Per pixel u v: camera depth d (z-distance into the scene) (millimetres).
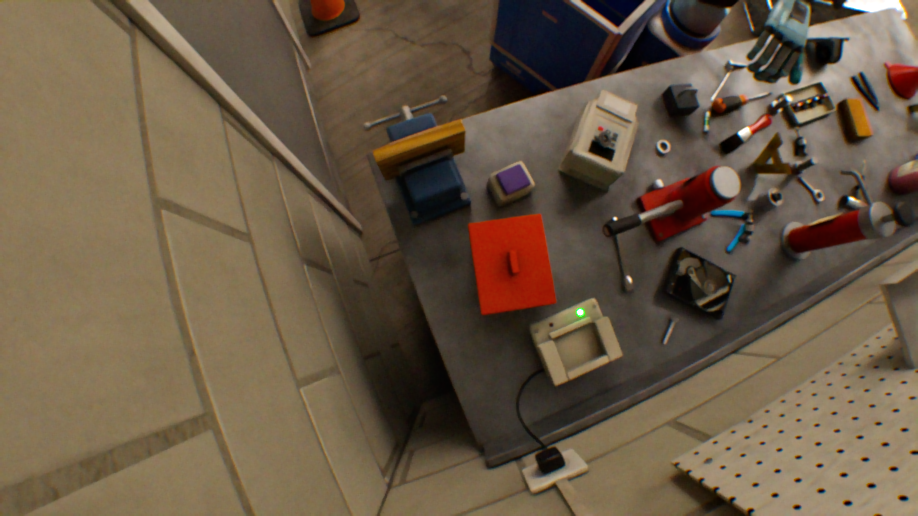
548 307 822
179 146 451
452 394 1573
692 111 880
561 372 750
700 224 861
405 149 707
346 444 647
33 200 221
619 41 1229
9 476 152
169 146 427
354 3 1886
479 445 776
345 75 1845
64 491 177
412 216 813
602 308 825
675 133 891
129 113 361
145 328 298
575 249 841
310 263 873
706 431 493
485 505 551
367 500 621
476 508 551
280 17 1457
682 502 373
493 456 682
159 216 371
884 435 279
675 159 881
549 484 523
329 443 582
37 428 176
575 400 796
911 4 2137
